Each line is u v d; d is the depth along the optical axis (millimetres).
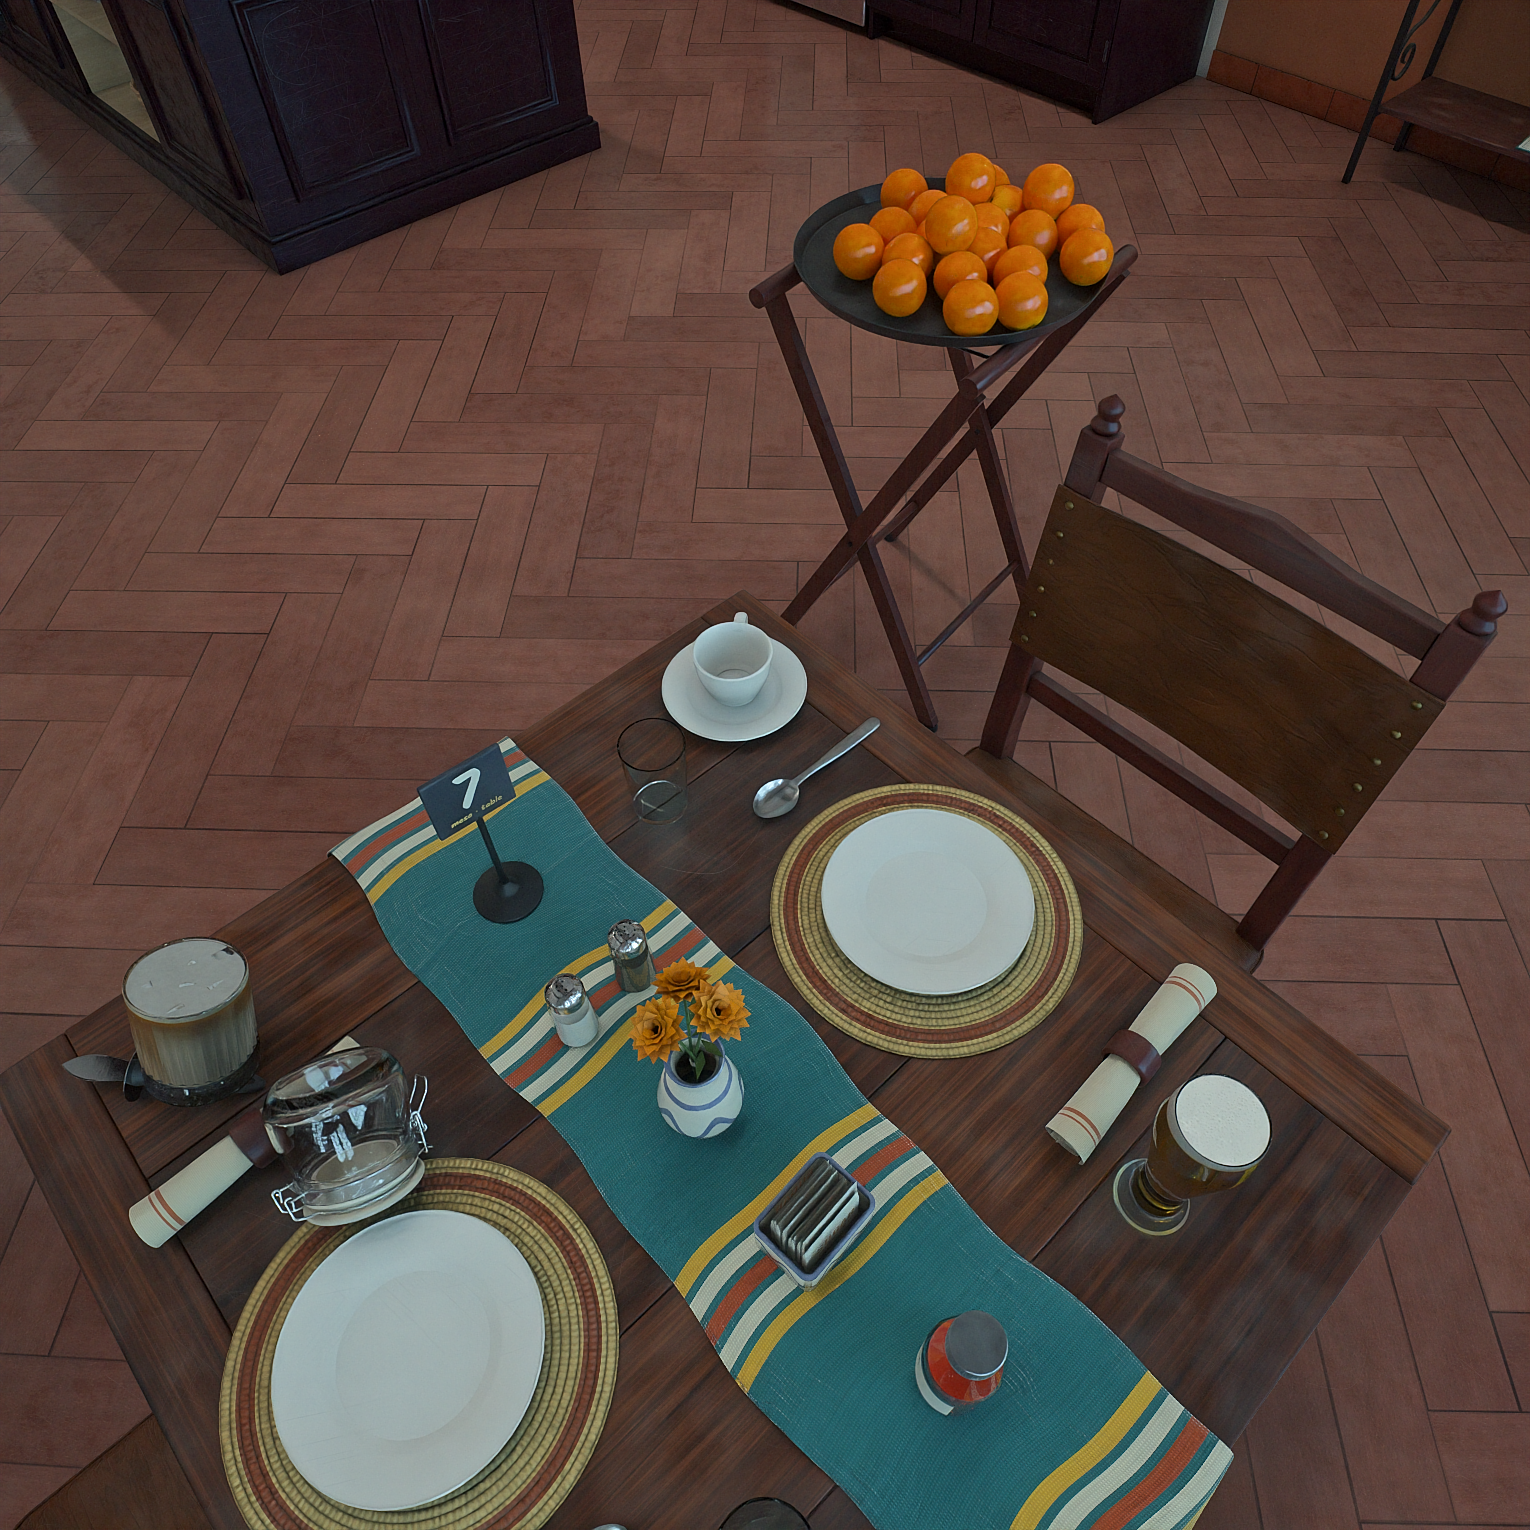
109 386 2888
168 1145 912
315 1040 969
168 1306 836
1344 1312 1498
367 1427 776
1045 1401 791
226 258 3293
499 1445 760
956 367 2018
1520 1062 1713
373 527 2524
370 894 1057
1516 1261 1534
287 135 3018
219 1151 872
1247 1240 858
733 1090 871
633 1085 940
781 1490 760
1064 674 2223
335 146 3133
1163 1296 834
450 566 2439
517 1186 886
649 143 3731
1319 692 1114
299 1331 807
